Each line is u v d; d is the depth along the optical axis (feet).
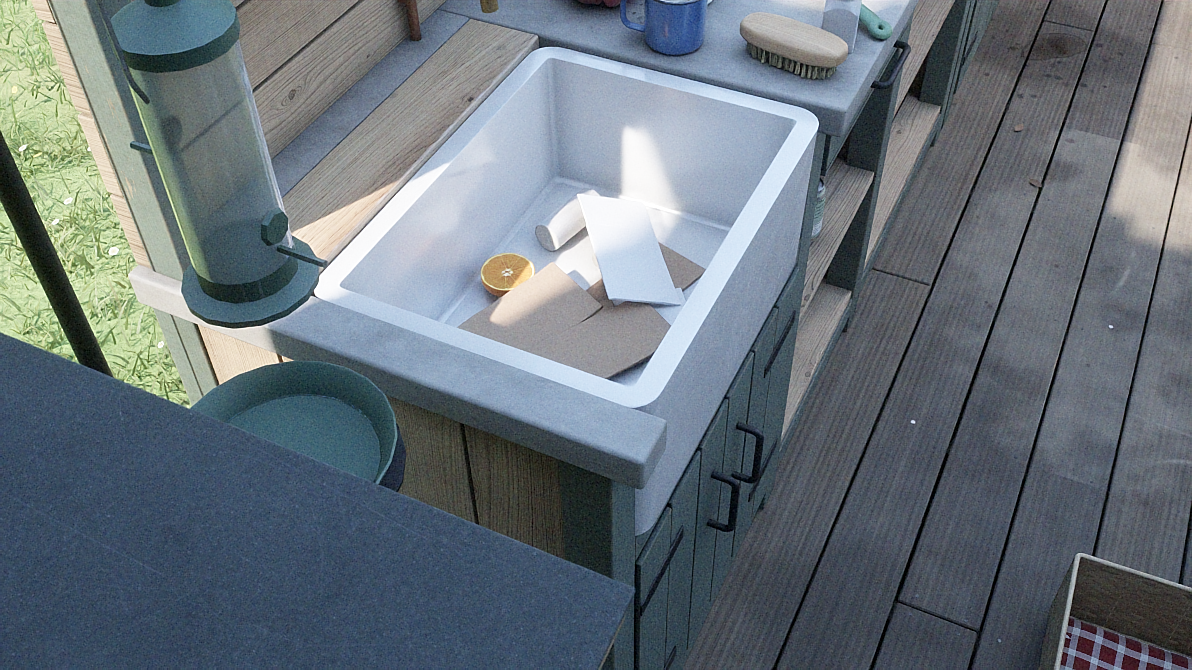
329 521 1.385
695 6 4.996
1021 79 10.198
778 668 6.330
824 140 5.309
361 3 4.907
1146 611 6.228
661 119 5.183
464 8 5.469
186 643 1.305
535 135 5.348
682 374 4.023
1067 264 8.536
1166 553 6.800
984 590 6.648
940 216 8.935
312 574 1.345
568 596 1.304
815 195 5.514
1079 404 7.600
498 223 5.264
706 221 5.443
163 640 1.309
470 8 5.468
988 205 9.016
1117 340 7.994
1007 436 7.425
